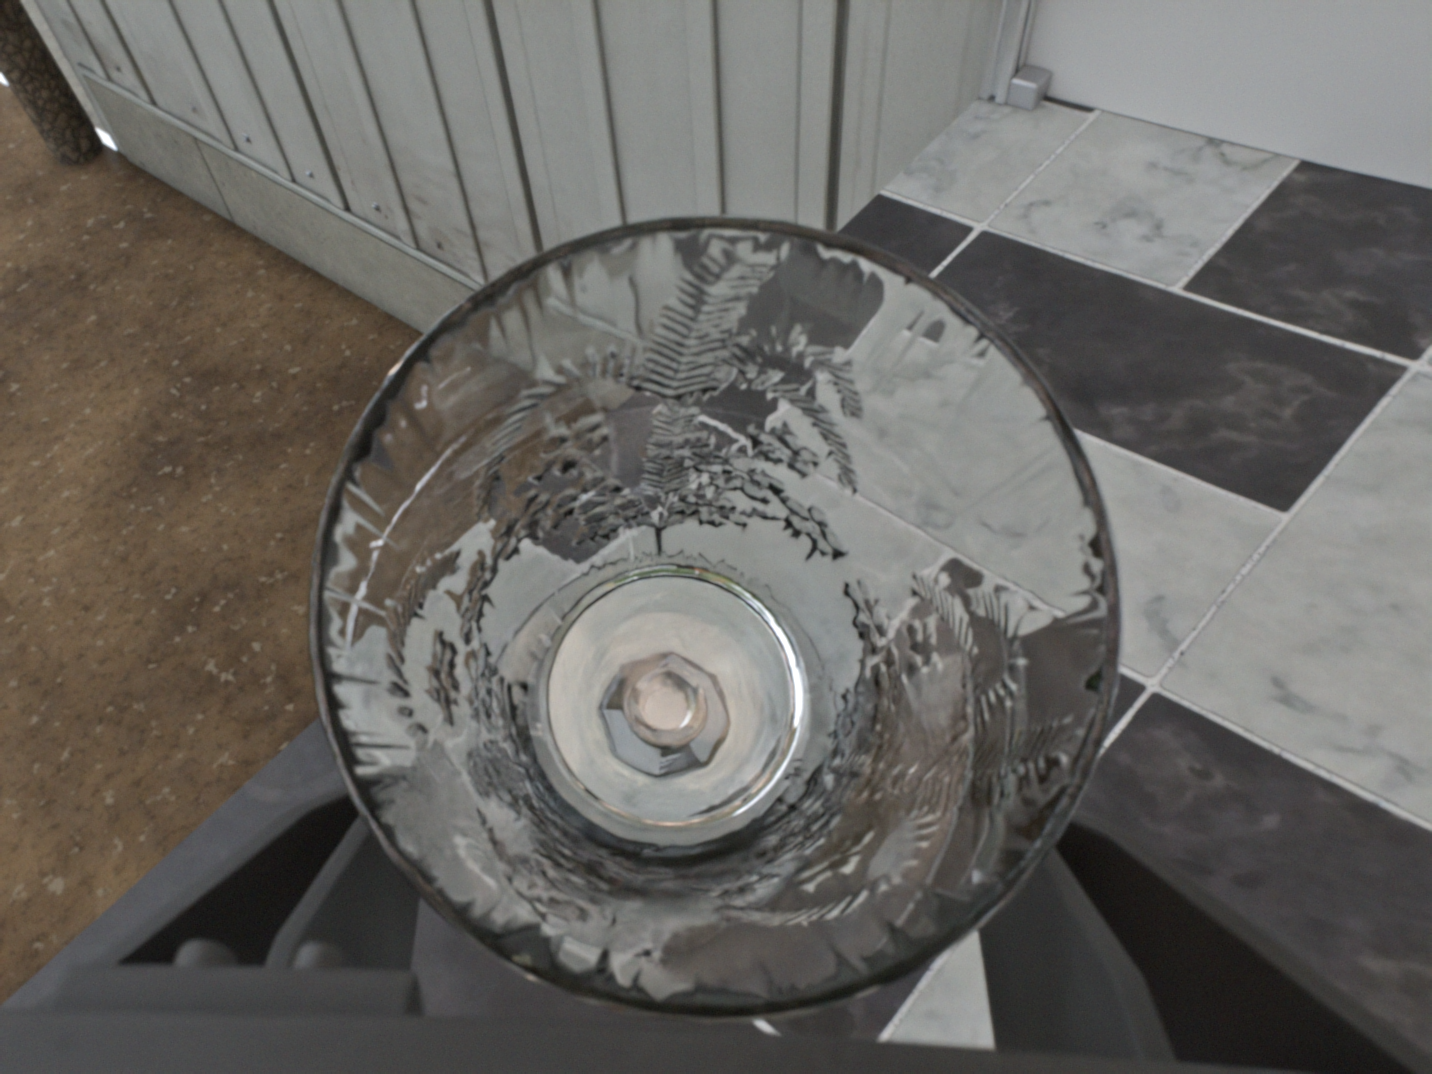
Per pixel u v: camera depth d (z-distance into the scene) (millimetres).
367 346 1912
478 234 1590
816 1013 500
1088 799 535
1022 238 749
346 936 113
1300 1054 106
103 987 76
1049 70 810
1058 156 786
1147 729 550
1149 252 723
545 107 1309
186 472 1808
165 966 76
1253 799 525
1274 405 644
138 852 1438
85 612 1676
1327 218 713
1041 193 769
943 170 799
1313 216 716
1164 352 677
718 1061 65
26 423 1927
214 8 1674
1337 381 646
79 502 1806
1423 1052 99
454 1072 65
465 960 538
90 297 2094
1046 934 110
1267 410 643
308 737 622
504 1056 66
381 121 1573
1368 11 676
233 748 1503
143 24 1885
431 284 1768
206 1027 69
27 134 2419
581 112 1272
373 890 122
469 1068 65
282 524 1715
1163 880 113
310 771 609
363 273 1911
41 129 2283
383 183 1665
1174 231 729
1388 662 552
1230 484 620
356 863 116
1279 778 529
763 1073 64
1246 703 550
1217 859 513
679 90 1149
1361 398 637
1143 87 776
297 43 1593
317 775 607
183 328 2009
